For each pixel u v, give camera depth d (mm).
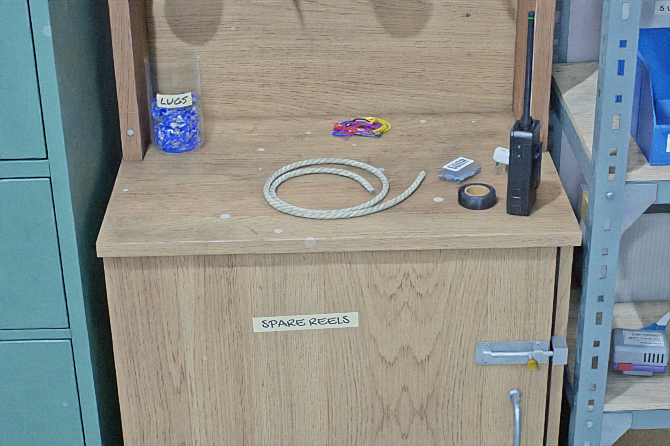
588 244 1896
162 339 1937
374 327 1935
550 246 1864
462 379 1980
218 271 1886
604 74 1761
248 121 2246
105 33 2140
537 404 2004
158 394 1982
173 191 1998
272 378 1972
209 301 1908
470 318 1931
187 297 1905
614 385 2060
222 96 2245
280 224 1892
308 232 1868
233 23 2185
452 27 2196
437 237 1853
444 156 2100
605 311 1930
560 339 1962
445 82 2241
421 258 1883
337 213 1902
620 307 2276
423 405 2001
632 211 1857
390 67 2227
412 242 1856
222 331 1932
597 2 2211
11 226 1834
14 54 1717
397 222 1891
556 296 1947
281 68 2224
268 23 2186
